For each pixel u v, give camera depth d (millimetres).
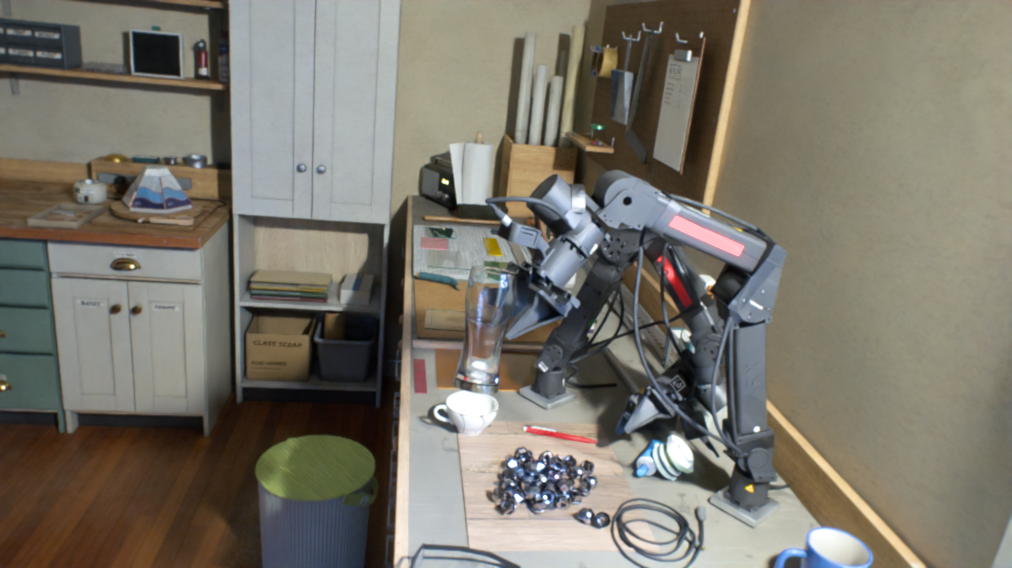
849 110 1240
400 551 1051
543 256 1011
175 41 2884
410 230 2707
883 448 1106
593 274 1396
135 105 3051
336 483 2091
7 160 3051
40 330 2681
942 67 1028
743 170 1618
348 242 3316
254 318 3276
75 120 3044
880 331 1128
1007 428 885
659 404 1281
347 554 2147
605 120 2683
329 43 2734
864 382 1160
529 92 2996
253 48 2718
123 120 3065
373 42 2758
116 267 2614
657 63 2149
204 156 3130
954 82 1004
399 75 3132
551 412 1488
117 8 2928
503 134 3262
